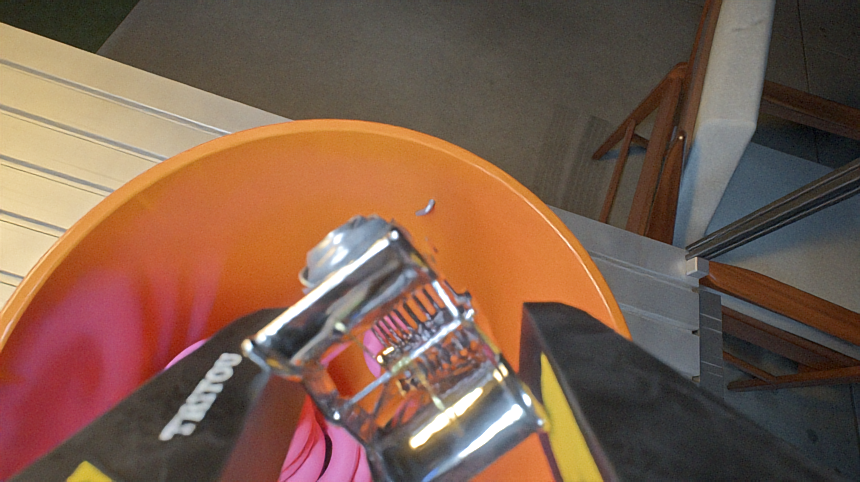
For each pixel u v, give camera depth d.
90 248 0.186
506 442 0.094
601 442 0.073
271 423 0.091
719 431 0.075
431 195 0.260
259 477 0.084
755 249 1.167
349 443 0.336
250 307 0.342
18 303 0.167
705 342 0.525
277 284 0.344
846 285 1.131
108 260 0.198
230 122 0.526
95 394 0.212
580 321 0.109
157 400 0.084
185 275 0.253
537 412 0.092
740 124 0.740
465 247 0.284
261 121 0.534
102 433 0.076
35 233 0.440
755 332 1.162
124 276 0.211
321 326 0.092
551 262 0.234
